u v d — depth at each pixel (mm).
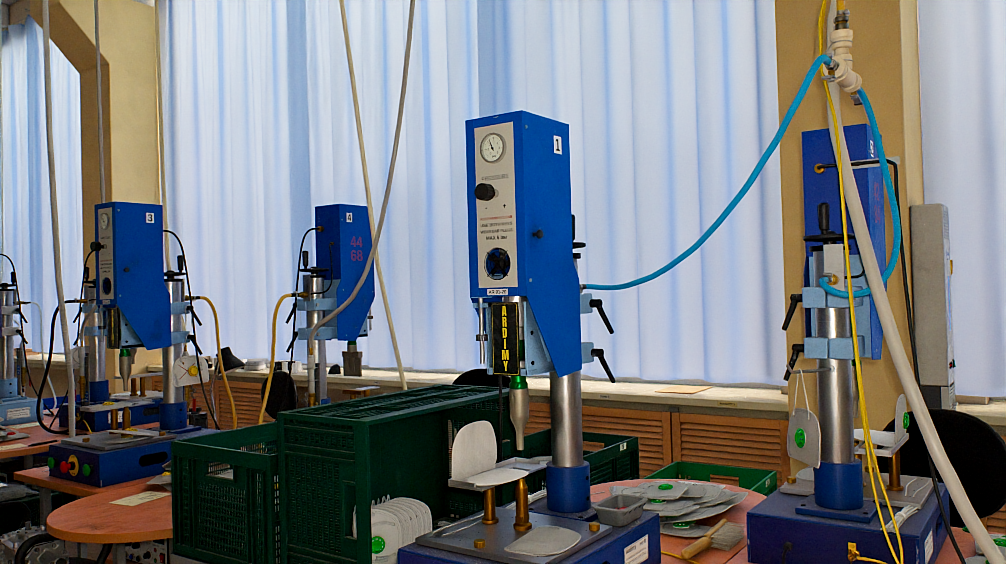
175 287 3010
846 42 1487
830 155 1815
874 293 1494
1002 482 2440
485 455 1682
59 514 2299
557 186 1646
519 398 1610
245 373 6100
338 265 3054
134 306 2839
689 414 4034
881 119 3260
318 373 2841
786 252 3481
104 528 2145
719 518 2082
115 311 2832
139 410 3910
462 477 1617
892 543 1583
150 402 2969
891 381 3240
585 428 4393
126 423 2861
